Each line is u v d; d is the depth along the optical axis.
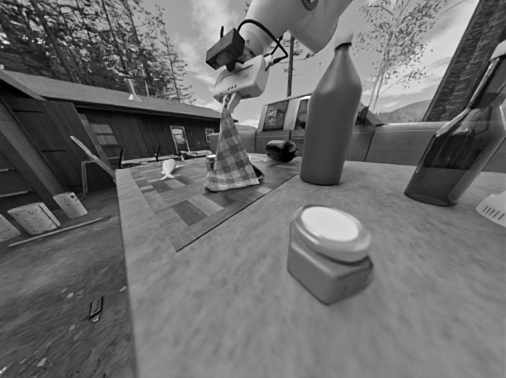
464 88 2.670
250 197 0.248
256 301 0.091
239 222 0.178
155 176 0.413
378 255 0.124
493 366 0.064
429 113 4.567
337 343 0.072
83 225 1.702
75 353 0.668
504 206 0.160
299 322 0.080
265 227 0.166
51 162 2.418
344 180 0.333
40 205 1.566
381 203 0.217
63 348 0.686
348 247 0.074
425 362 0.065
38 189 1.956
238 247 0.137
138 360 0.068
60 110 2.316
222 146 0.325
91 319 0.795
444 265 0.113
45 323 0.783
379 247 0.132
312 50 0.331
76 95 4.632
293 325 0.079
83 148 2.369
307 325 0.079
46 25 8.499
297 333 0.076
